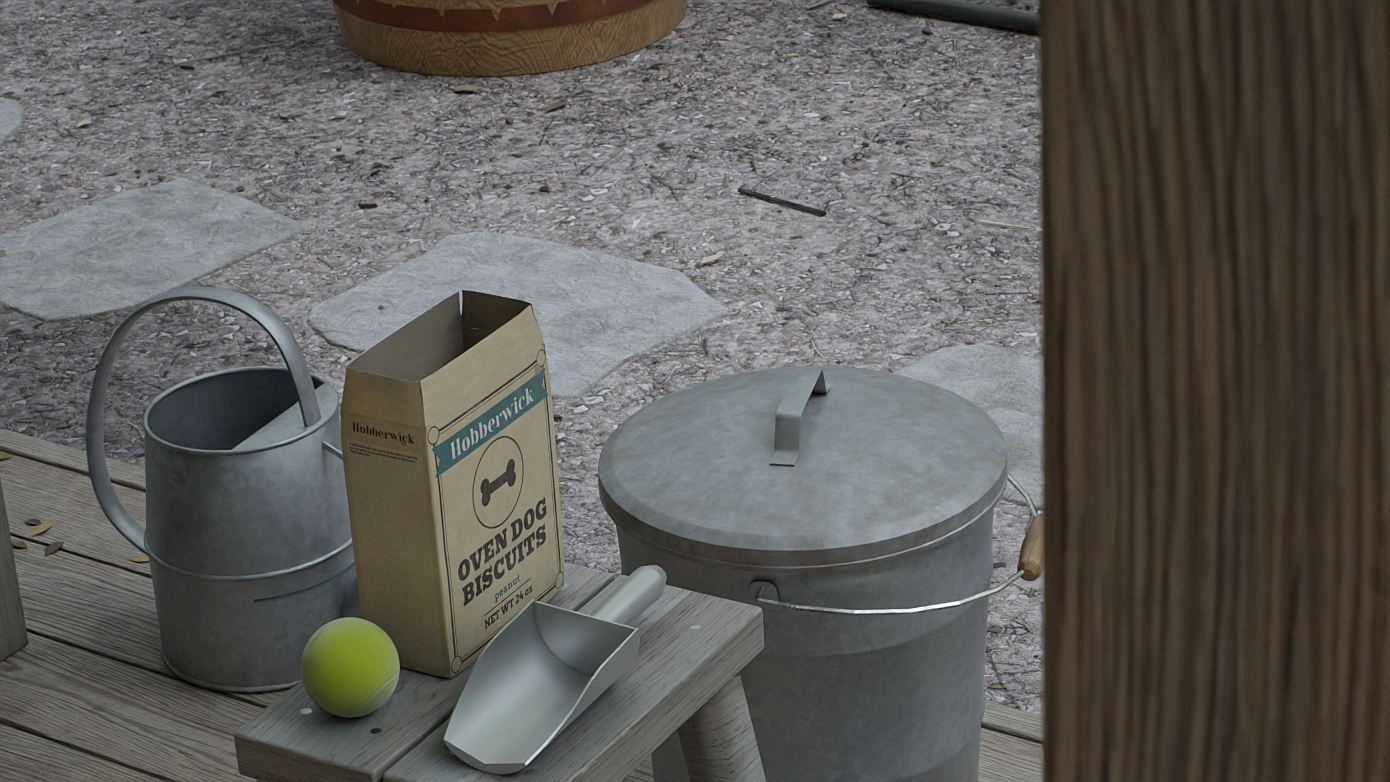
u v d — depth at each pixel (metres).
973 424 2.637
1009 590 3.159
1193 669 0.559
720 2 4.747
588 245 3.950
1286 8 0.493
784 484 2.527
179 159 4.271
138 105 4.466
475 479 2.168
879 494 2.522
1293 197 0.507
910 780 2.635
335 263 3.933
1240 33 0.499
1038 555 2.592
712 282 3.837
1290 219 0.509
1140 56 0.511
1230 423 0.532
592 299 3.795
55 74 4.601
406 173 4.187
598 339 3.695
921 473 2.550
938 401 2.667
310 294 3.852
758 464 2.552
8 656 3.102
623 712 2.153
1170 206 0.520
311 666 2.126
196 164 4.251
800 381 2.607
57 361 3.714
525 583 2.255
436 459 2.122
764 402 2.646
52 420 3.574
